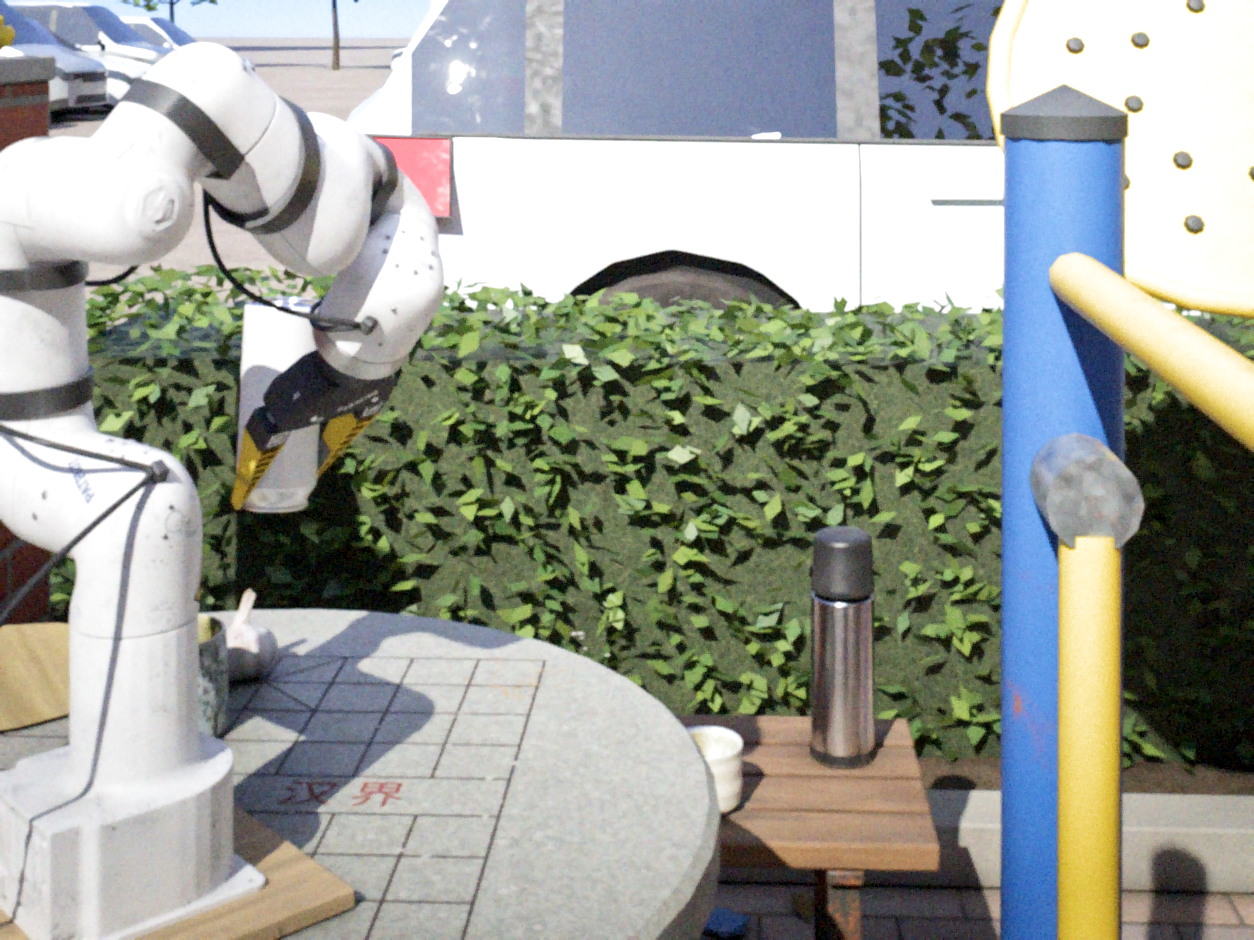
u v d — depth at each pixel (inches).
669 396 107.74
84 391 45.46
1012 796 43.64
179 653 42.00
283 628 62.52
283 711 54.91
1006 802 43.88
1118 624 40.48
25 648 59.87
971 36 425.50
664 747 52.22
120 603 41.15
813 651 77.36
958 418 106.77
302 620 63.37
